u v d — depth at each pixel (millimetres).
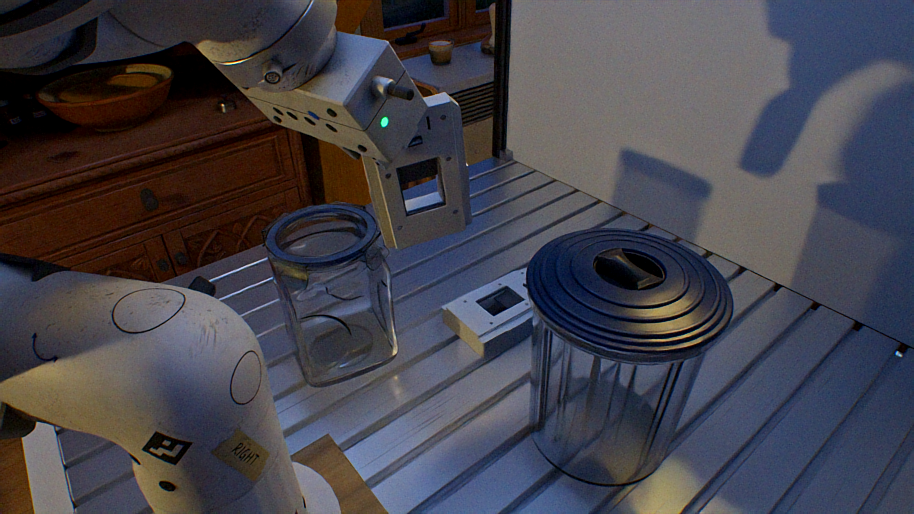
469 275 753
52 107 1180
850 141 595
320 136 369
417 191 955
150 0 247
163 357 241
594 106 855
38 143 1239
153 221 1295
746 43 643
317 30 288
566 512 470
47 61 235
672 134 766
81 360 242
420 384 593
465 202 474
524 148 1017
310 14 281
